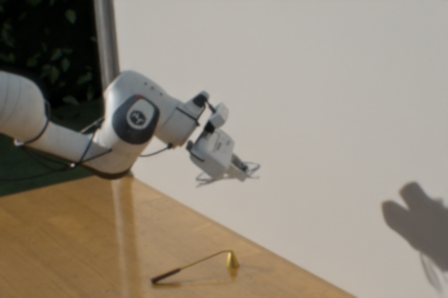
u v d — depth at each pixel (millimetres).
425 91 2211
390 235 2408
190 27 2975
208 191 3076
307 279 2679
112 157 2322
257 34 2699
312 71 2534
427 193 2271
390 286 2444
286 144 2689
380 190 2406
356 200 2490
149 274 2769
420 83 2219
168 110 2352
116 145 2293
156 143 3291
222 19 2825
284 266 2761
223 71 2874
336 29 2423
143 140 2289
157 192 3331
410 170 2304
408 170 2309
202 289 2666
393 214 2383
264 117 2750
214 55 2896
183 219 3108
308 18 2504
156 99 2349
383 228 2424
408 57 2235
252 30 2715
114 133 2279
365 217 2473
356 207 2495
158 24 3128
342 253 2579
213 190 3050
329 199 2580
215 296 2625
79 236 3039
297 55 2572
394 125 2319
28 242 3021
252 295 2616
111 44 3414
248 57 2756
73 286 2729
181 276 2746
